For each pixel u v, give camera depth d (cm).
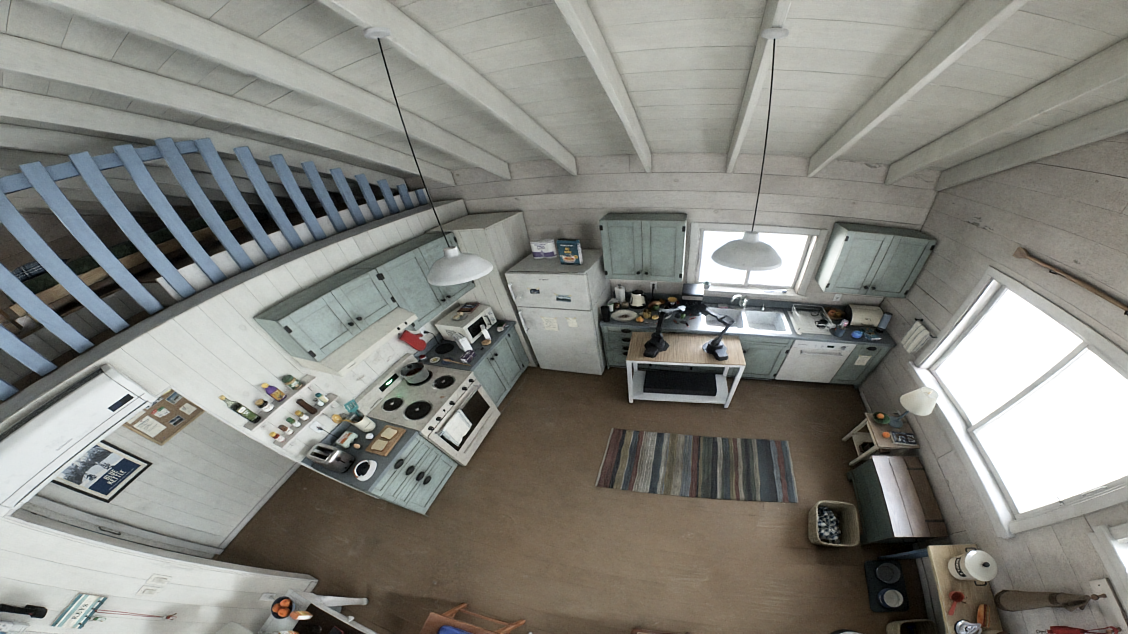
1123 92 47.6
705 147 215.7
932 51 66.3
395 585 164.8
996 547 103.4
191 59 62.6
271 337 153.2
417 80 119.1
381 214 251.4
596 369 355.7
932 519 148.2
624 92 136.0
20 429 39.8
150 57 52.1
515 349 343.8
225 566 107.2
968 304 171.2
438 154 232.3
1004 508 111.2
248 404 139.8
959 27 51.0
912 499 164.0
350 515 213.6
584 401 332.5
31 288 78.9
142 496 122.4
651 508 223.6
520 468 262.4
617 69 118.8
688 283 318.7
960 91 89.3
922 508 156.8
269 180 209.9
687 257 305.5
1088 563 57.3
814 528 180.9
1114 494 60.7
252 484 206.4
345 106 115.1
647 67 116.1
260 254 165.1
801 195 234.0
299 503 218.3
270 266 155.4
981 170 145.5
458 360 275.5
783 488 226.1
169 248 156.0
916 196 205.2
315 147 184.6
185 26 42.8
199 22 45.4
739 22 79.1
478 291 307.8
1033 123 91.9
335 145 165.5
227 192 132.5
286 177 164.3
